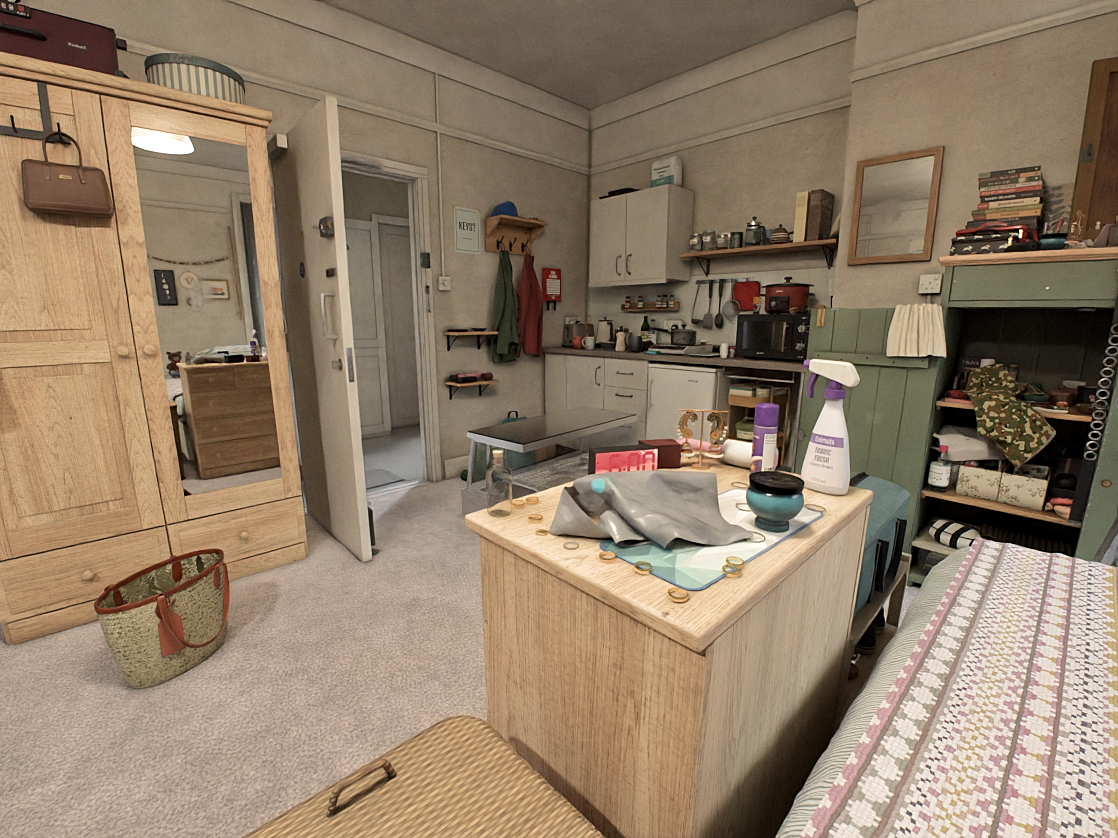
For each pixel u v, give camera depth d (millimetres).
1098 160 1626
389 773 603
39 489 1642
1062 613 875
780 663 663
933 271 2245
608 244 3600
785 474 727
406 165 2958
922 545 2042
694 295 3481
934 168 2164
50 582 1693
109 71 1648
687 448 1011
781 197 2962
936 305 1834
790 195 2923
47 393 1622
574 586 601
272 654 1648
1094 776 543
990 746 599
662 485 764
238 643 1701
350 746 1289
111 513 1791
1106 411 1553
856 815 516
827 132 2725
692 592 548
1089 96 1598
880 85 2279
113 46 1652
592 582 576
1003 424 1772
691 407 3019
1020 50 1907
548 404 4022
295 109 2520
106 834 1030
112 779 1164
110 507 1791
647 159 3605
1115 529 1180
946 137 2132
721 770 576
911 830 499
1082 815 499
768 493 681
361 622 1837
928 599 983
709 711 522
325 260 2094
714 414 1000
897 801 531
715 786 572
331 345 2180
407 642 1724
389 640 1734
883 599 1139
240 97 1970
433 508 2968
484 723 699
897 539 1185
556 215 3854
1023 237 1828
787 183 2925
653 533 653
